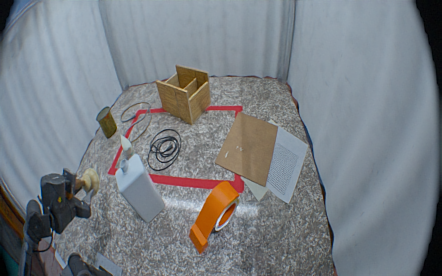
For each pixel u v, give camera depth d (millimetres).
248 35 791
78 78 593
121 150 670
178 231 442
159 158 620
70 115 562
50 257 742
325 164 455
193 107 681
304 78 649
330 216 379
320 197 442
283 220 426
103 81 835
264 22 715
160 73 1012
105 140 733
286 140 611
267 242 396
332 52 370
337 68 352
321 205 425
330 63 395
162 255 397
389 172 142
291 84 843
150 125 753
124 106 913
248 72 942
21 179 183
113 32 793
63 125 511
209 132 680
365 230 193
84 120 676
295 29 669
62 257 318
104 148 694
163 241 423
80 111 635
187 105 652
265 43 792
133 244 413
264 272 347
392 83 115
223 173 553
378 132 181
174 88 651
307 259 338
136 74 1019
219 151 613
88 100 704
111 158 646
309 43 547
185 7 717
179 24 790
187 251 404
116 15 720
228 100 807
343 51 299
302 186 482
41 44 245
